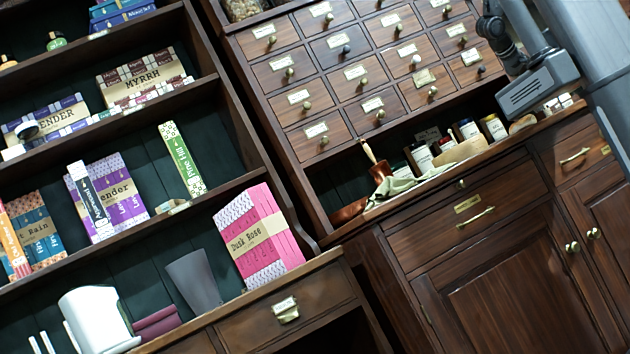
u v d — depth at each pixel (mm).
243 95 2315
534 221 2025
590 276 2030
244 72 2230
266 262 2023
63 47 2132
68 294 1803
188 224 2295
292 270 1943
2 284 2096
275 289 1920
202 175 2347
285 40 2295
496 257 1968
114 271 2198
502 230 1990
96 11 2234
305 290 1951
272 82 2247
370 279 2024
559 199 2062
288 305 1928
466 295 1918
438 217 1949
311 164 2214
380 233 1894
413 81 2376
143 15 2224
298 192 2237
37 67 2133
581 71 1732
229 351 1860
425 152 2431
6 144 2202
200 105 2404
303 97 2261
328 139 2216
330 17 2323
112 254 2209
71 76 2312
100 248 2018
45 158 2107
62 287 2143
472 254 1948
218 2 2253
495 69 2478
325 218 2181
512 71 2131
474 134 2498
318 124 2251
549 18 1754
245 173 2386
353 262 2082
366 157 2511
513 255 1987
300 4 2325
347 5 2386
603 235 2088
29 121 2095
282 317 1904
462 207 1974
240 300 1886
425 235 1926
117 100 2258
